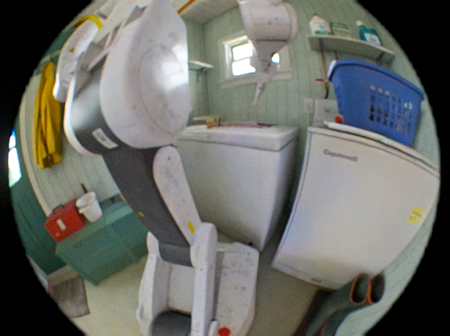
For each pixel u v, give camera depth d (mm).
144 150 155
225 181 732
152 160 174
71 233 342
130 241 662
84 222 462
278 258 589
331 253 354
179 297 280
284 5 60
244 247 517
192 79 1123
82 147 114
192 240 285
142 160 154
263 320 344
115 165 162
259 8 76
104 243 498
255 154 536
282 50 642
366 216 231
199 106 1304
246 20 98
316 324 178
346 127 240
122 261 598
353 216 270
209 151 726
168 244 302
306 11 277
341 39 230
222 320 220
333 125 266
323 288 413
